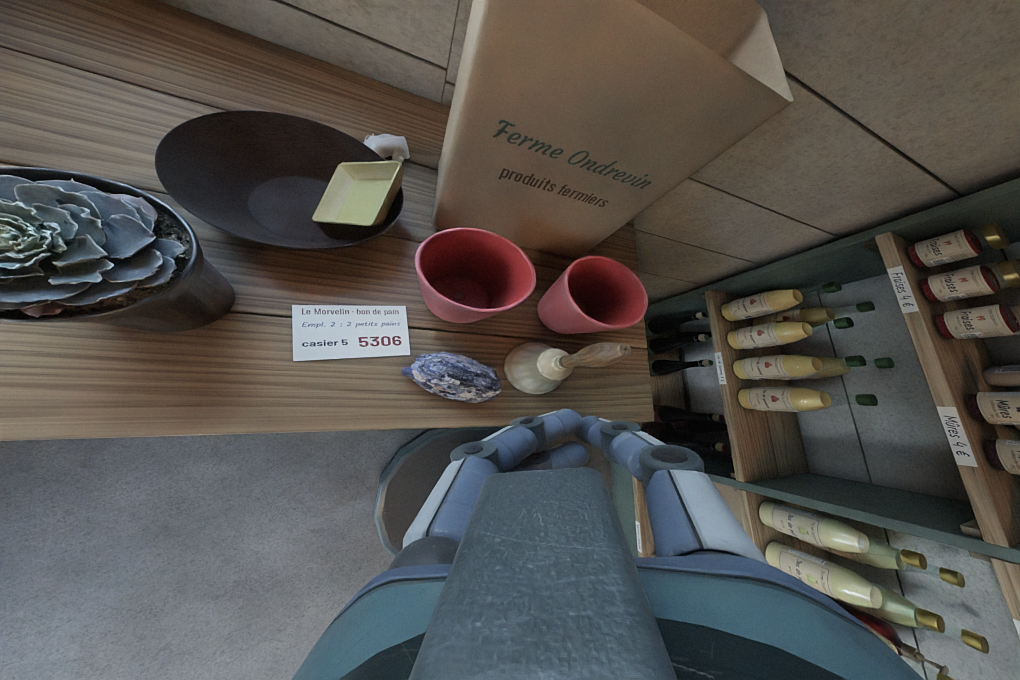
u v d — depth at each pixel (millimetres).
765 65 225
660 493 74
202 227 275
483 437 957
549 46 173
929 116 431
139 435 227
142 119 278
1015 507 528
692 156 250
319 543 925
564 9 156
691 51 174
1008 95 400
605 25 163
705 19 237
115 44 285
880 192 589
